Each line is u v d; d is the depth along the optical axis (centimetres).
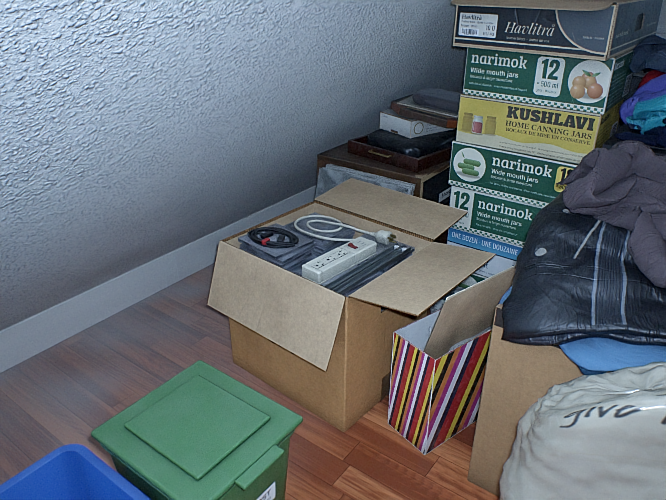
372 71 154.2
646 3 138.1
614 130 154.6
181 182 136.5
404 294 112.6
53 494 91.9
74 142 89.0
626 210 96.8
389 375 140.6
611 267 92.4
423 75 194.3
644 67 138.7
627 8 123.7
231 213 195.5
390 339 135.3
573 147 139.8
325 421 135.3
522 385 102.0
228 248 135.5
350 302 116.3
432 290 112.9
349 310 116.9
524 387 101.9
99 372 150.9
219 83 103.0
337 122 178.0
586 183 93.1
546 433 70.6
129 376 149.6
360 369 128.3
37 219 104.6
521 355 99.8
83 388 145.2
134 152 105.8
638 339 84.7
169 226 162.4
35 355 157.2
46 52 66.9
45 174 92.0
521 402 103.5
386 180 171.0
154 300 183.4
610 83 129.9
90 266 148.8
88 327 169.4
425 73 193.6
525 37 130.8
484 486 117.0
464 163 159.0
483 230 163.1
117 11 68.5
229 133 128.0
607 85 129.9
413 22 139.9
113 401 141.0
